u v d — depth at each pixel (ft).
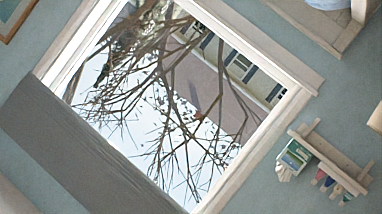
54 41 10.134
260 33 9.194
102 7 10.202
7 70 10.406
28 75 10.181
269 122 9.441
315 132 8.861
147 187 9.459
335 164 8.617
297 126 8.994
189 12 9.958
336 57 8.782
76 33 10.086
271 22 9.202
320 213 8.822
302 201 8.904
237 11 9.358
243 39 9.153
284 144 9.030
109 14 10.327
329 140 8.854
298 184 8.936
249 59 9.635
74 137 9.805
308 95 8.927
